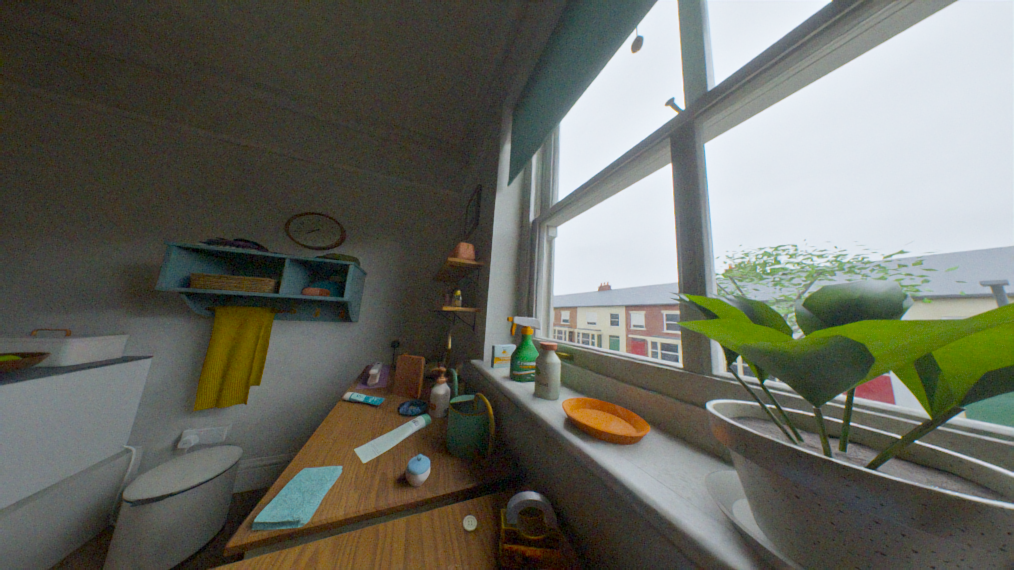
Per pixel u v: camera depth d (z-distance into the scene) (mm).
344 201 1201
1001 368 96
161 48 941
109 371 717
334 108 1178
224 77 1040
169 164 966
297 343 1058
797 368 128
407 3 767
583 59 461
